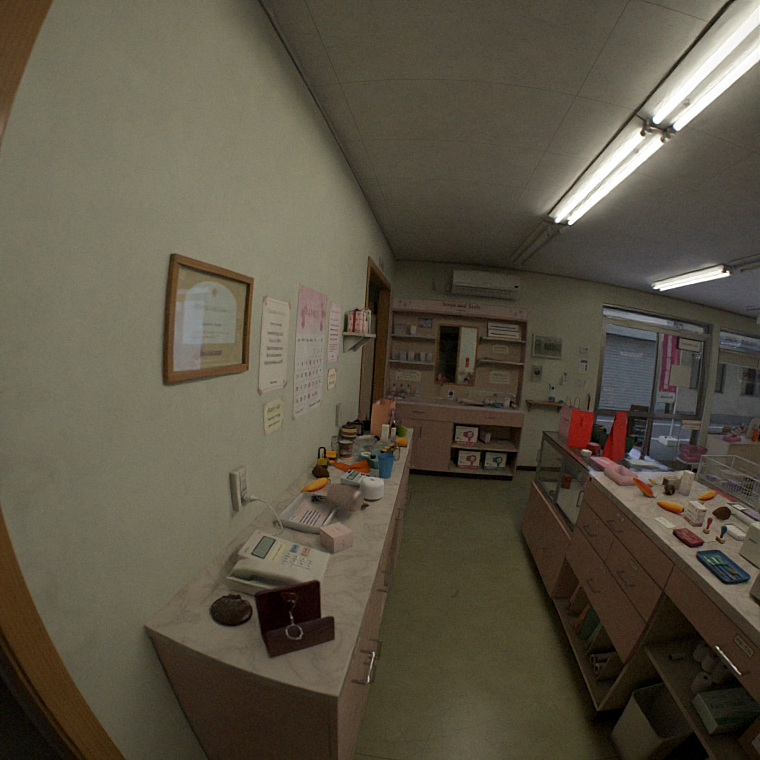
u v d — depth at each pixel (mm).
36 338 309
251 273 898
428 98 1054
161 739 435
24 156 230
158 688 475
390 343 4033
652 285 3123
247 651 490
